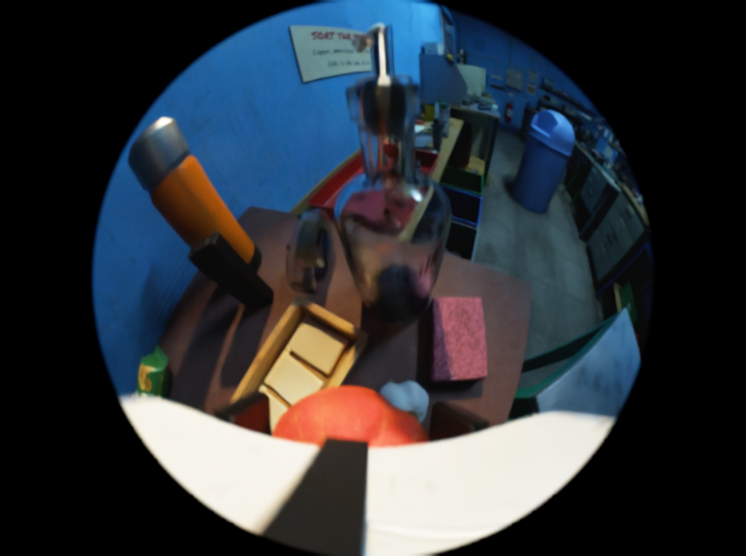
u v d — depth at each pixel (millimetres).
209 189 162
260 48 157
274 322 226
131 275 154
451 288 224
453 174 1421
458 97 904
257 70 199
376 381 181
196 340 220
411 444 61
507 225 1430
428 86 921
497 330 190
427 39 682
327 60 317
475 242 959
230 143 264
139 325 176
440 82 856
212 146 231
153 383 135
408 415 82
